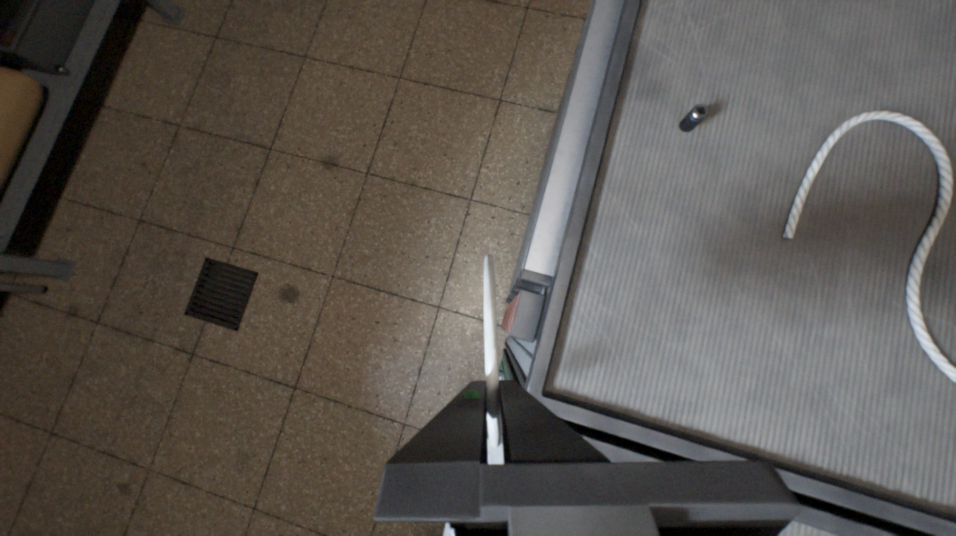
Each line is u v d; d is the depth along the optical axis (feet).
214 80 4.823
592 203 1.096
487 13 4.694
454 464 0.233
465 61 4.611
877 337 0.986
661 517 0.202
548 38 4.580
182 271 4.443
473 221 4.286
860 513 1.079
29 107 4.045
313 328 4.223
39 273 4.266
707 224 1.063
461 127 4.478
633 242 1.070
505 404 0.384
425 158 4.449
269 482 3.995
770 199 1.062
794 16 1.143
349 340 4.173
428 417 3.984
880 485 0.933
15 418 4.305
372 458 3.959
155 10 5.061
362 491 3.915
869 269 1.014
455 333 4.102
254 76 4.791
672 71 1.143
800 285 1.020
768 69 1.122
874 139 1.067
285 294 4.308
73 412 4.268
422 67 4.640
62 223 4.656
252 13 4.943
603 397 1.011
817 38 1.126
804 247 1.035
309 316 4.248
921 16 1.114
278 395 4.133
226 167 4.616
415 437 0.288
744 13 1.156
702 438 0.977
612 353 1.027
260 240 4.434
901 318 0.989
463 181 4.370
